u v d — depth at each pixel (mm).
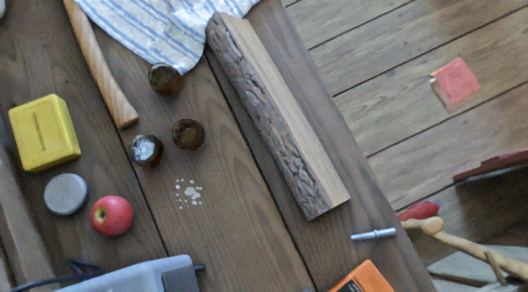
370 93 1748
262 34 870
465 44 1773
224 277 777
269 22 875
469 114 1712
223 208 802
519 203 1634
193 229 796
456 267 1398
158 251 791
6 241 717
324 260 775
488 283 1097
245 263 780
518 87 1727
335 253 777
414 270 765
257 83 759
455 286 1203
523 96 1717
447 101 1718
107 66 853
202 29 822
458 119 1710
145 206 809
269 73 813
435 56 1768
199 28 824
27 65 878
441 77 1723
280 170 798
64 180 800
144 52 868
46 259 780
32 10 903
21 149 799
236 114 838
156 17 882
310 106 835
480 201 1642
